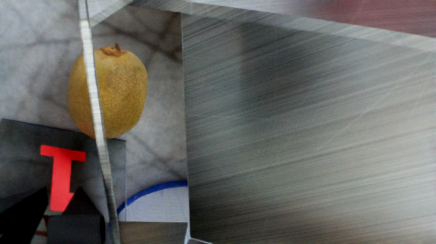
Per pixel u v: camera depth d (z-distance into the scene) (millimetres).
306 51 201
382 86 198
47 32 305
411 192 218
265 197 249
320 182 233
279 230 258
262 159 238
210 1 157
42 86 324
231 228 269
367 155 217
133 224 300
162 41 328
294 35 200
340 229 244
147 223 301
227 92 225
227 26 208
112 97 292
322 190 235
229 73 219
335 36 194
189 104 236
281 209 250
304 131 221
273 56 208
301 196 241
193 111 237
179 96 354
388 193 223
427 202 218
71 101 298
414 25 143
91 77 149
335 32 146
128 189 386
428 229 225
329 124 215
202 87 228
